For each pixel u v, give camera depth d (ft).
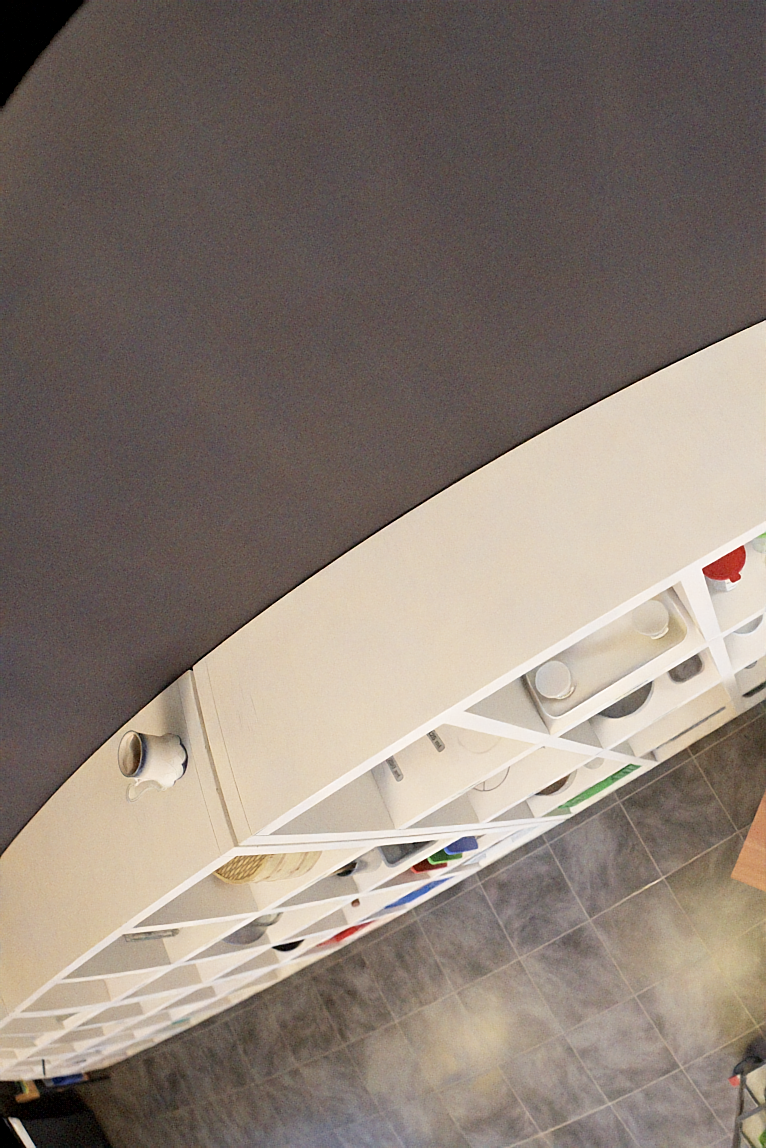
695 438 2.846
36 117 0.404
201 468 1.775
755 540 3.859
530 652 2.534
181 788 2.314
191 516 1.896
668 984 6.697
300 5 0.802
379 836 3.433
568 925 6.905
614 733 4.995
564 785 5.928
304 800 2.324
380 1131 5.876
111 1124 4.975
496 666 2.515
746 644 5.222
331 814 2.967
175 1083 5.667
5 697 1.593
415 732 2.450
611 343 2.642
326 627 2.573
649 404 2.911
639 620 3.928
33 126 0.419
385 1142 5.825
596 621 2.593
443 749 3.563
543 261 2.049
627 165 1.872
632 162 1.871
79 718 2.110
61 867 2.112
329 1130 5.794
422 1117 6.003
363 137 1.259
